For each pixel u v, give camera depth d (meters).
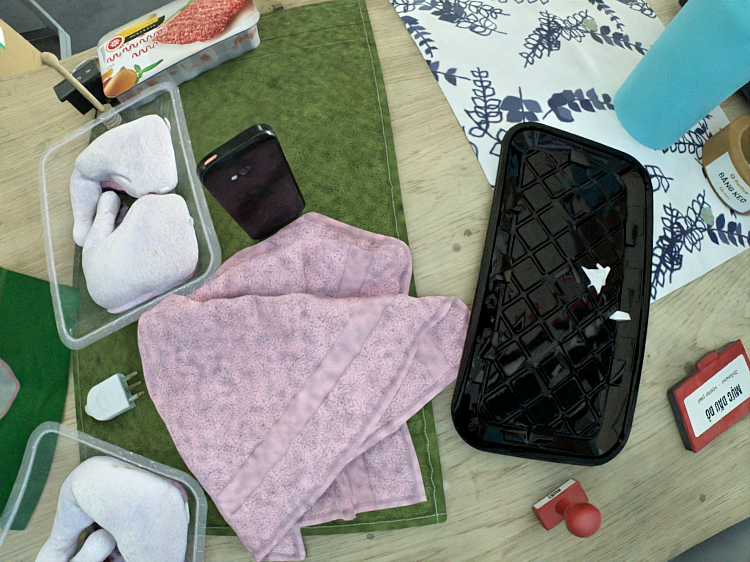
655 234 0.360
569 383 0.324
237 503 0.272
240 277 0.294
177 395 0.278
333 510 0.290
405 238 0.350
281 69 0.389
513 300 0.342
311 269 0.313
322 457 0.276
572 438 0.316
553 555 0.293
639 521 0.298
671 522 0.297
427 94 0.389
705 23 0.242
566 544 0.295
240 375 0.297
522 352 0.330
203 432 0.276
